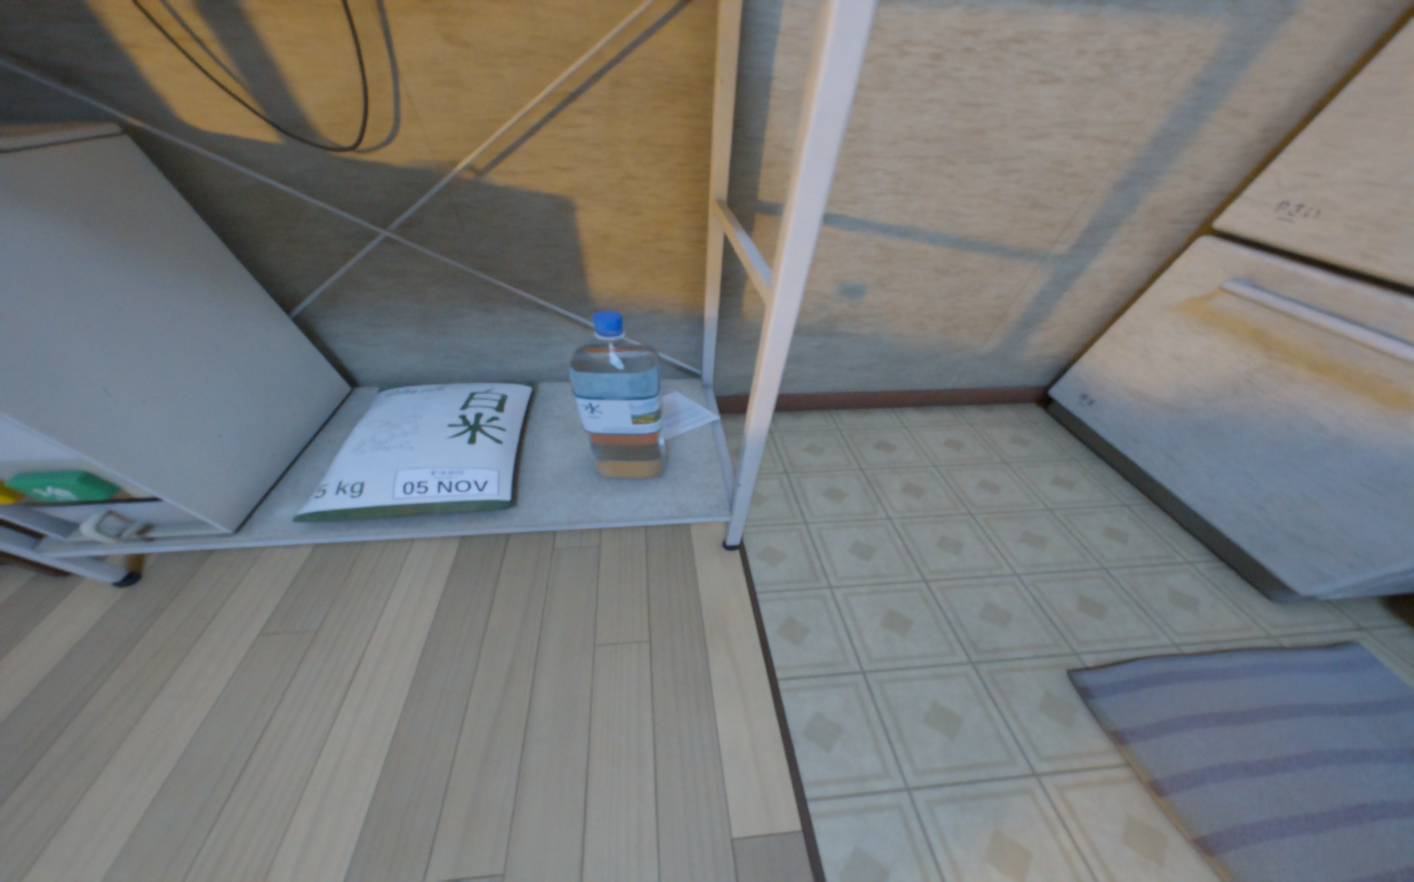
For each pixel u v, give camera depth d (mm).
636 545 750
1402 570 556
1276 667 613
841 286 784
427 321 773
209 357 572
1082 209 704
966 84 556
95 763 505
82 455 439
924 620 662
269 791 491
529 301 757
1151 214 721
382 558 718
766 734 545
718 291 729
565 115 548
